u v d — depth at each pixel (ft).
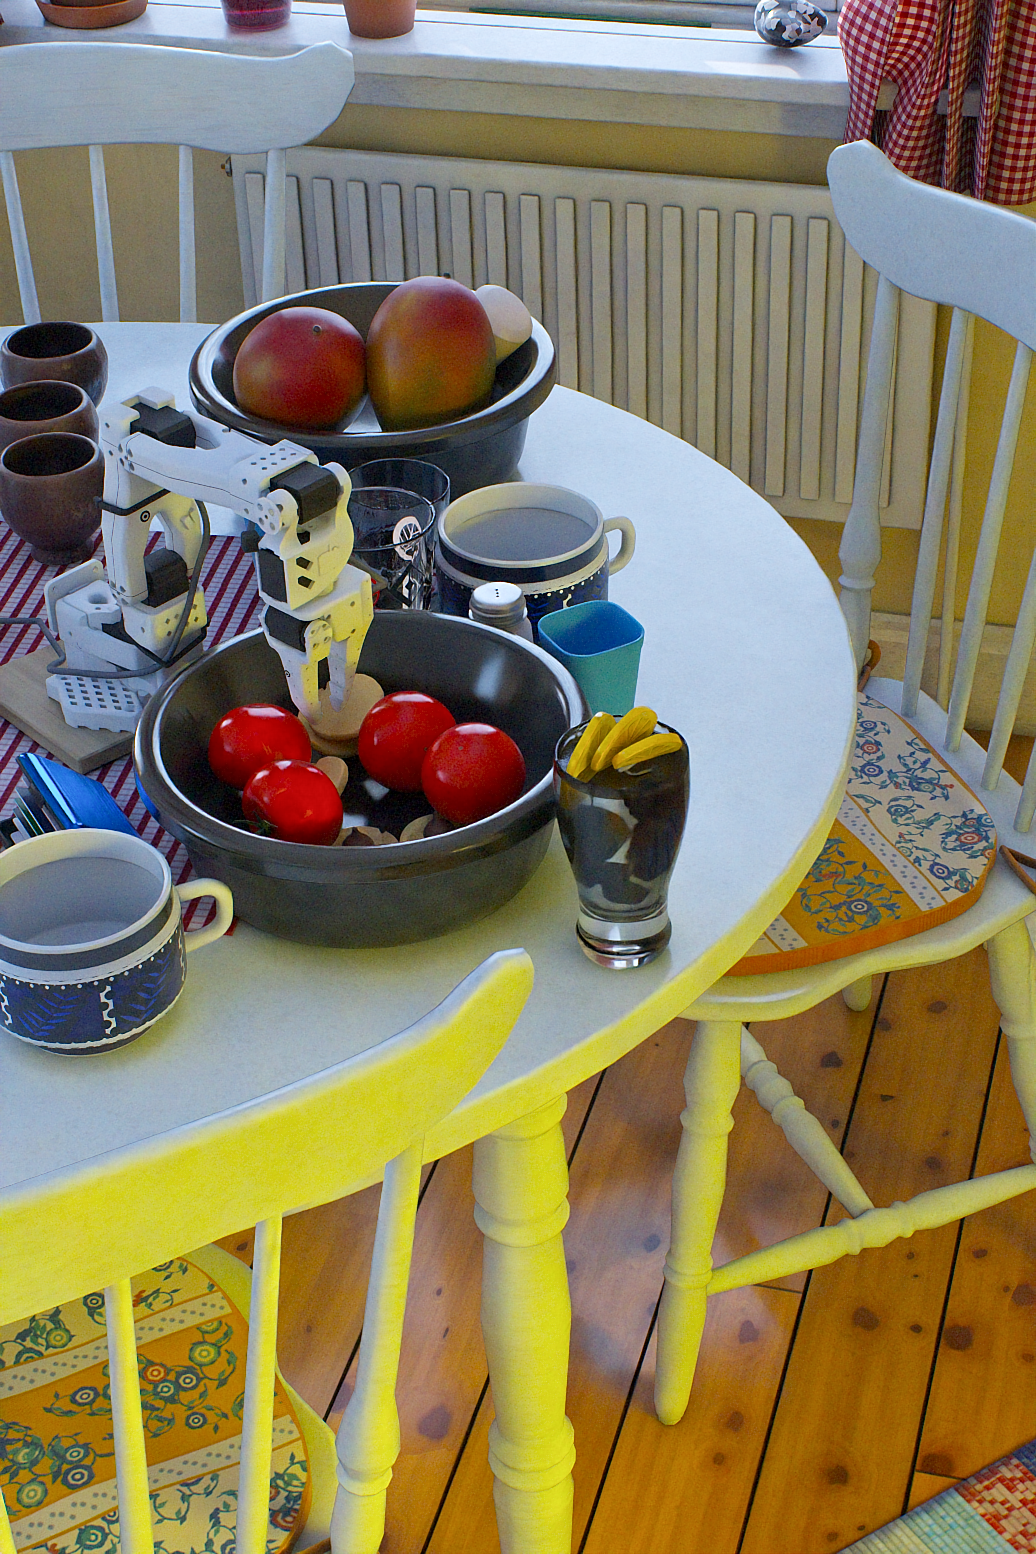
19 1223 4.222
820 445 9.948
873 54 8.787
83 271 10.596
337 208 9.921
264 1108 4.404
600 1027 5.417
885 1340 8.008
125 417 5.760
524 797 5.489
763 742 6.231
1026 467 9.995
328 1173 4.614
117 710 6.225
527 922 5.704
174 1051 5.395
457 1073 4.716
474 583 6.352
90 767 6.189
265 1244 4.647
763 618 6.676
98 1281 4.425
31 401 7.279
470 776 5.608
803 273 9.577
